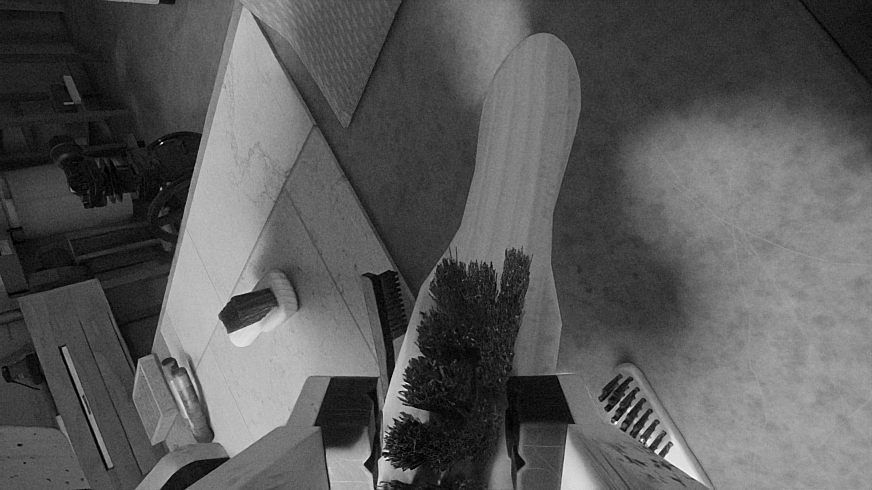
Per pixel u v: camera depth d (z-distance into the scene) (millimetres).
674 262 159
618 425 192
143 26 2502
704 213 148
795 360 141
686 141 147
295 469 79
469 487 81
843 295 129
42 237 2981
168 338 709
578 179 176
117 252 2889
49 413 2508
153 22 2386
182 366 692
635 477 71
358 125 259
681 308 161
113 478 2093
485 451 82
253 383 486
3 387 2550
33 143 3020
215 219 439
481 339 89
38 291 2614
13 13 3557
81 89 3564
